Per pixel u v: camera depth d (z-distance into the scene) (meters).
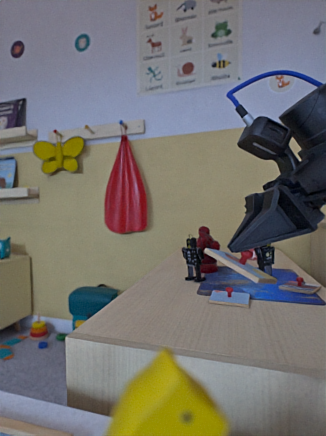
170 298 0.566
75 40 1.573
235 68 1.288
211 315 0.471
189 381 0.117
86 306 1.362
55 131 1.523
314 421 0.295
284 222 0.326
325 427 0.292
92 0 1.532
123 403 0.122
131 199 1.426
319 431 0.294
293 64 1.209
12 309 1.552
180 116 1.382
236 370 0.321
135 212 1.430
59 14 1.606
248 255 0.328
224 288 0.621
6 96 1.753
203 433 0.108
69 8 1.582
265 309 0.494
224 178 1.317
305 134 0.341
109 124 1.496
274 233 0.327
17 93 1.723
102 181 1.538
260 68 1.254
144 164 1.451
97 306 1.343
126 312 0.493
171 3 1.379
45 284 1.685
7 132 1.623
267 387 0.310
